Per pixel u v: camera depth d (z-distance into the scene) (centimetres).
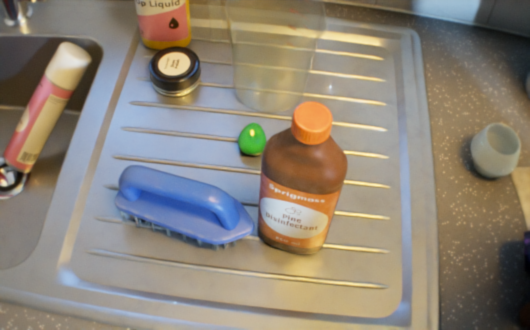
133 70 76.5
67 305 56.6
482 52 79.9
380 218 63.9
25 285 57.8
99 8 83.3
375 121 72.0
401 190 66.2
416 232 62.3
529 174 67.1
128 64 76.9
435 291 58.1
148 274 59.8
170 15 72.3
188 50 74.3
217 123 71.4
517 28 82.3
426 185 65.8
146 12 72.0
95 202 64.7
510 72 77.8
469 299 57.8
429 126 70.9
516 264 60.1
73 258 60.6
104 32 80.1
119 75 75.1
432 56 78.7
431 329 55.6
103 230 62.7
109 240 62.0
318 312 57.7
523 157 68.8
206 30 81.1
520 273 59.4
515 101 74.4
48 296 57.2
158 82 71.8
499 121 72.2
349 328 56.0
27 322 55.6
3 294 56.8
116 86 74.1
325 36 80.5
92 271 59.8
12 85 90.6
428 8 82.8
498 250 61.2
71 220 62.6
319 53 78.8
